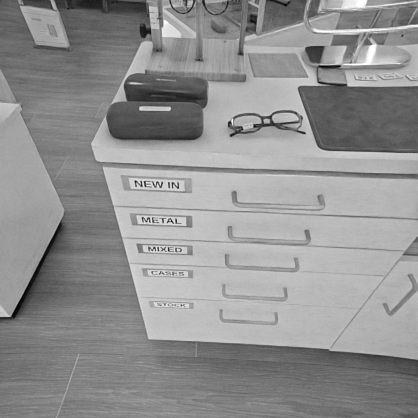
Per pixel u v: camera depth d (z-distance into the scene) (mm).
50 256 1457
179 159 538
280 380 1117
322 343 1062
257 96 670
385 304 852
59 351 1170
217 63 735
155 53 767
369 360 1175
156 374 1120
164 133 535
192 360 1154
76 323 1242
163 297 888
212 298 882
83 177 1847
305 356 1174
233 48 802
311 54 803
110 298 1316
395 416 1070
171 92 598
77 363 1143
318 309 899
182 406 1057
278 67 774
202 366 1141
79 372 1123
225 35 2031
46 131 2168
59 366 1136
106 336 1208
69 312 1273
